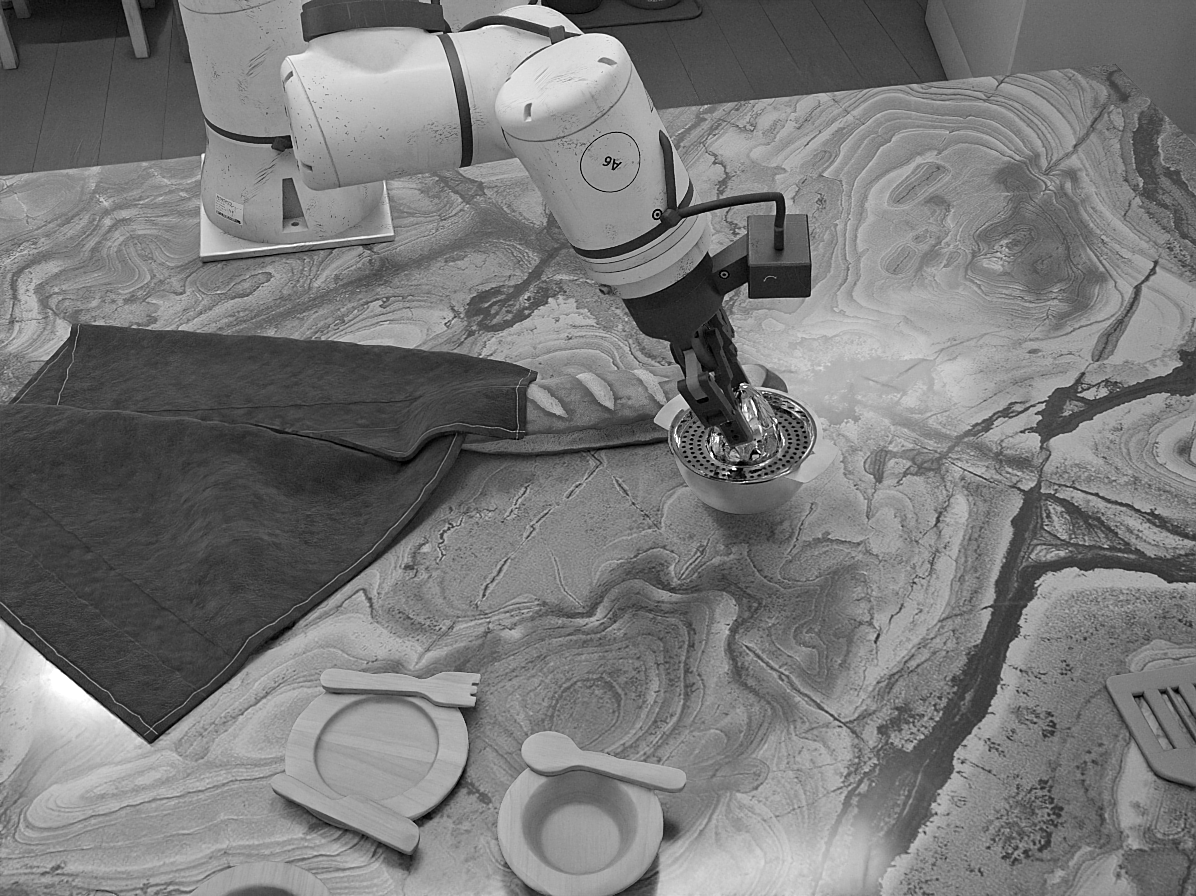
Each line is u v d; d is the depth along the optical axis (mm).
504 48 1014
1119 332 1382
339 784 990
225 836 964
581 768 969
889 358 1350
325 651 1083
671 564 1152
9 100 3269
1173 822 977
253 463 1201
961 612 1116
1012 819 978
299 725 1018
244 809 980
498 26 1062
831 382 1323
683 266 992
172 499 1189
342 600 1121
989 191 1568
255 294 1419
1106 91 1736
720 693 1056
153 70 3379
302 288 1427
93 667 1065
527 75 947
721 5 3655
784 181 1580
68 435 1223
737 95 3308
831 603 1122
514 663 1076
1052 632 1102
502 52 1012
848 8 3646
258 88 1363
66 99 3274
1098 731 1033
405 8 995
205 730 1029
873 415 1289
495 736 1026
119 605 1111
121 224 1509
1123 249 1487
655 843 928
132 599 1115
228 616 1088
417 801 972
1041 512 1199
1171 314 1404
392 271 1449
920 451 1254
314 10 988
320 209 1456
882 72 3395
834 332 1379
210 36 1335
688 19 3595
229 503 1158
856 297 1422
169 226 1507
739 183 1577
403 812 966
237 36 1325
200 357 1330
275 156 1417
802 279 999
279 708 1044
